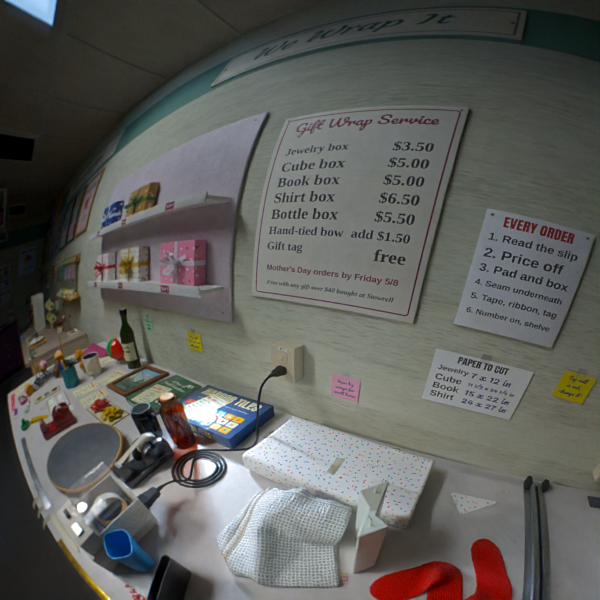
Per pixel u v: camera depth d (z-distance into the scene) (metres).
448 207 0.433
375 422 0.736
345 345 0.637
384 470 0.591
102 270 0.659
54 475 0.269
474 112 0.301
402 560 0.441
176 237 0.567
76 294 0.854
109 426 0.502
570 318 0.486
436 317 0.553
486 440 0.680
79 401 0.555
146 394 0.683
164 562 0.253
